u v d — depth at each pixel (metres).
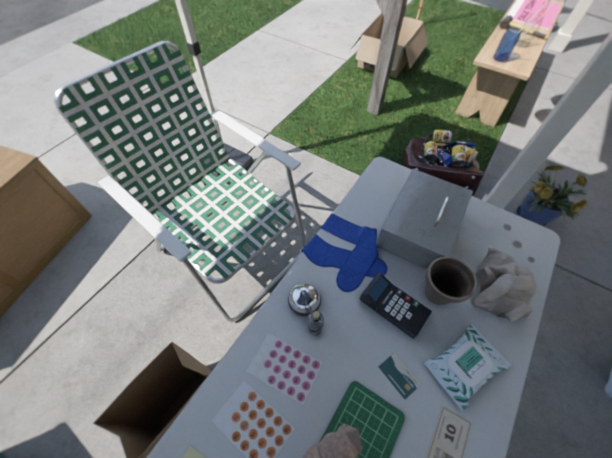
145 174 1.304
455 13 3.291
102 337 1.497
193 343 1.483
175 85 1.262
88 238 1.795
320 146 2.212
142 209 1.131
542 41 2.120
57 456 1.247
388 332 0.781
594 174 2.077
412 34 2.771
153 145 1.284
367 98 2.481
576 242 1.792
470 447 0.654
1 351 1.461
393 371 0.731
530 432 1.296
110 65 1.093
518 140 2.253
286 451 0.649
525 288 0.767
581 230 1.837
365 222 0.960
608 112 2.428
